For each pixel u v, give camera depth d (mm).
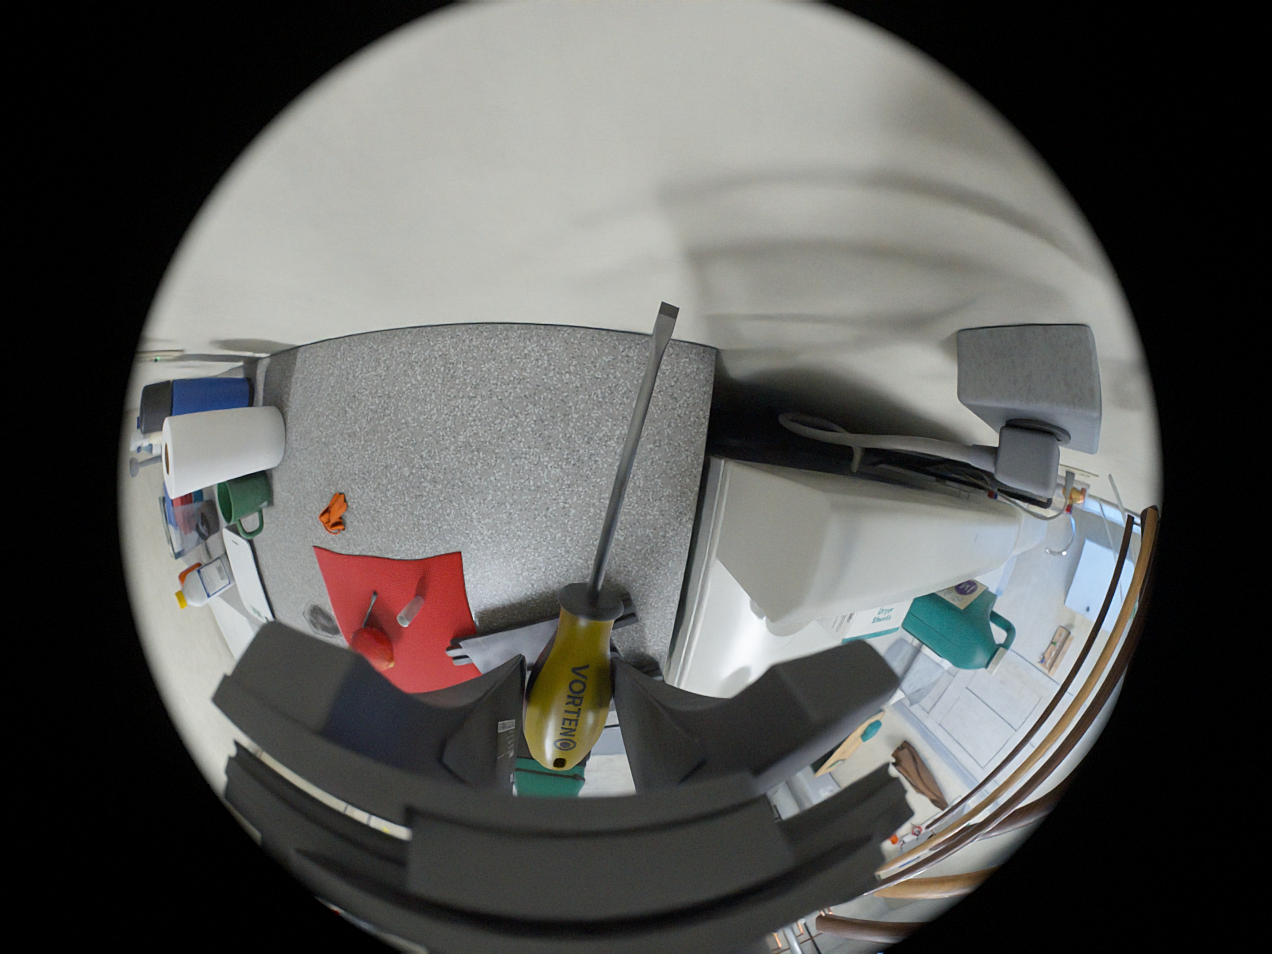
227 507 175
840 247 95
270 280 67
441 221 96
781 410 753
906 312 125
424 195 71
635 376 320
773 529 253
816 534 196
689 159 66
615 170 76
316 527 290
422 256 126
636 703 80
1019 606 746
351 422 275
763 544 266
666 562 374
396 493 306
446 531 326
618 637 391
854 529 192
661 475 349
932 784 715
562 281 189
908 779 930
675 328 282
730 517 341
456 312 243
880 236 74
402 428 291
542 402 312
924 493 375
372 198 57
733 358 364
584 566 360
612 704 376
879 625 354
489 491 324
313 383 247
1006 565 823
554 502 338
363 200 55
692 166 70
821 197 68
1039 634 528
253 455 187
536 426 317
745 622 411
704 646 411
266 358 208
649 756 65
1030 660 526
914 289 98
